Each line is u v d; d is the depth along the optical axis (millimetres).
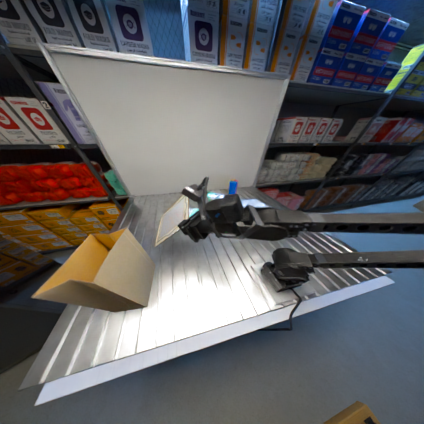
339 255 307
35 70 664
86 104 628
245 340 834
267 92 758
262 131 914
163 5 731
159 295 421
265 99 781
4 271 552
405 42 1115
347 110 1475
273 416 611
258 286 439
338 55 787
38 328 653
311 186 2339
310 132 1114
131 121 713
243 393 664
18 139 703
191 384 686
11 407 623
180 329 341
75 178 971
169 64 586
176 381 694
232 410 623
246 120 840
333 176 1634
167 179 1014
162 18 772
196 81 658
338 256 306
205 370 727
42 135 719
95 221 1218
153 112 706
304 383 693
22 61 580
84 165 896
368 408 603
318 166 1482
